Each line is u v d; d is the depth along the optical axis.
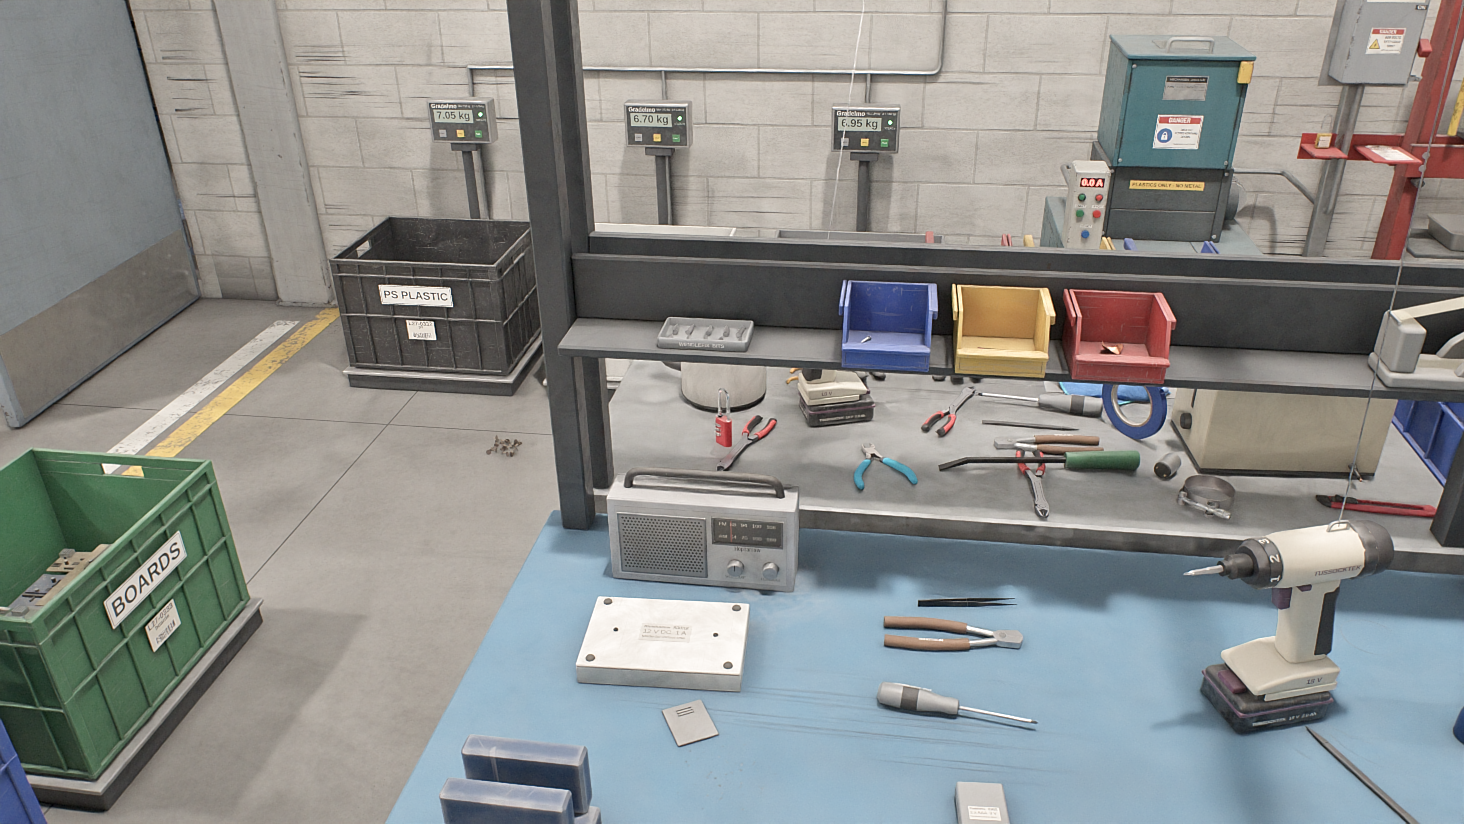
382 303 3.777
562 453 1.475
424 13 4.020
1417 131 3.299
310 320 4.505
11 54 3.597
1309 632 1.142
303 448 3.563
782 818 1.080
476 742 1.041
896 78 3.876
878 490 1.612
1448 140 3.376
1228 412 1.582
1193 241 3.425
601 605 1.338
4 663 2.095
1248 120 3.764
